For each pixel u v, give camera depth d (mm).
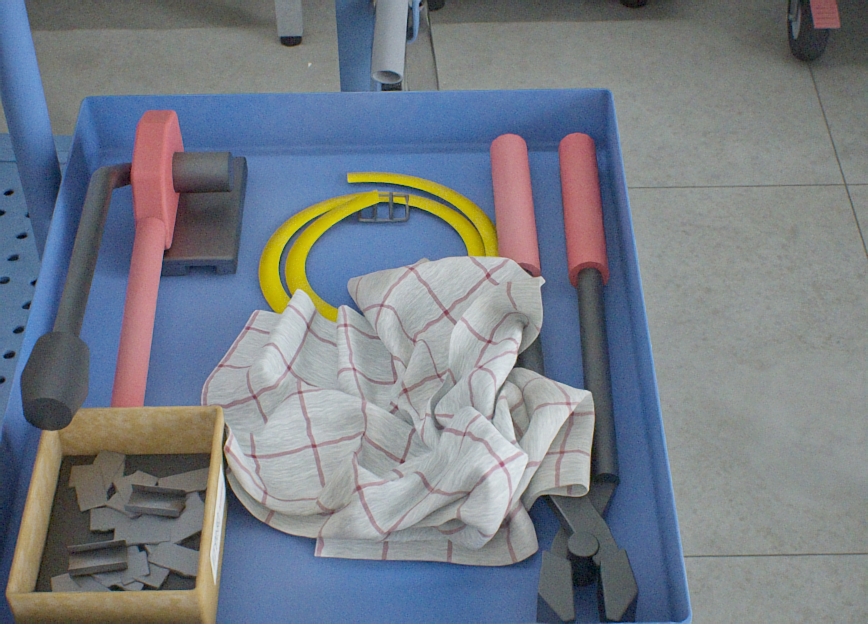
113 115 1050
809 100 2223
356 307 958
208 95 1040
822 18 2160
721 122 2189
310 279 976
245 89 2254
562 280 973
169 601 747
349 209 1010
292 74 2279
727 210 2055
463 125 1059
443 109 1050
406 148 1068
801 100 2223
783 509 1701
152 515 814
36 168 991
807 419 1793
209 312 956
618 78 2265
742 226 2032
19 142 979
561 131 1063
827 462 1748
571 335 939
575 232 968
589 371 888
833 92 2236
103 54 2319
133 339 895
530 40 2335
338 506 827
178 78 2275
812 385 1831
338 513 823
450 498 804
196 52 2321
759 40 2329
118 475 835
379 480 806
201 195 1009
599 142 1069
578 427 846
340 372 890
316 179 1045
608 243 997
